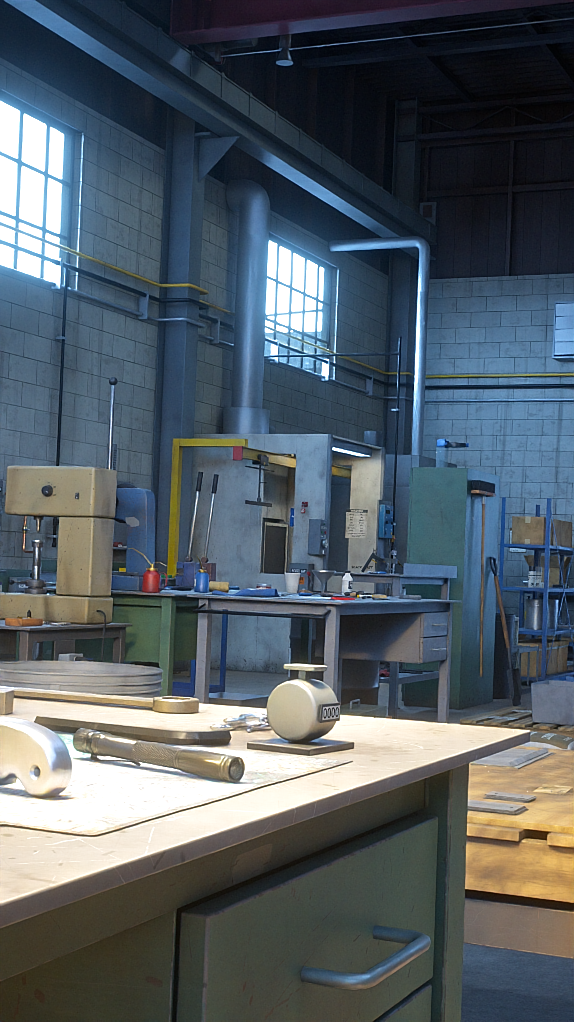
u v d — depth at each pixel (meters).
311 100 18.099
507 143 20.354
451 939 1.233
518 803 2.893
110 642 7.279
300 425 17.811
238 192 15.798
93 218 13.472
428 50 17.022
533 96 20.203
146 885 0.808
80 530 6.739
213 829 0.749
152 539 7.524
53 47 13.089
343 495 17.029
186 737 1.069
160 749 0.935
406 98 20.489
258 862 0.939
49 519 12.922
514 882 2.662
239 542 14.944
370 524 15.987
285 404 17.400
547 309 19.885
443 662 8.305
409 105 20.561
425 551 11.765
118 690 4.436
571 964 4.120
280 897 0.932
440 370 20.418
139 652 7.215
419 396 17.920
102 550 6.793
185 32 13.138
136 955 0.854
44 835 0.716
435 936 1.224
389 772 0.986
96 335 13.559
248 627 14.861
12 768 0.825
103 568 6.804
